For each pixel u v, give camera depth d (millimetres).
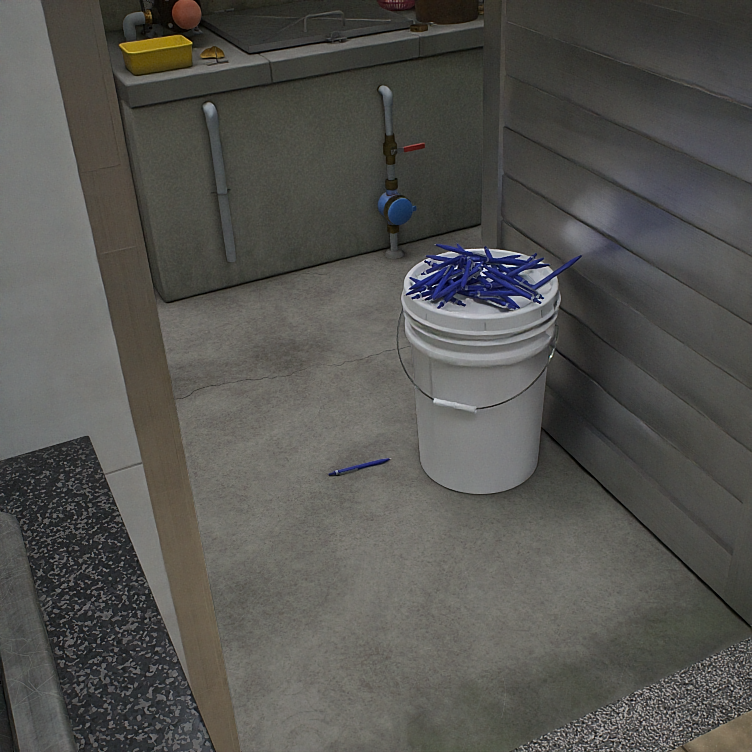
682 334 1630
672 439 1733
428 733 1507
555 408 2082
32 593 616
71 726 532
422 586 1778
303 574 1820
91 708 541
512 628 1681
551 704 1542
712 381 1589
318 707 1559
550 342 1856
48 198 670
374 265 2939
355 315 2675
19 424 739
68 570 638
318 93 2692
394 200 2848
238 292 2829
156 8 2734
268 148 2703
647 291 1690
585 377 1955
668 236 1599
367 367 2439
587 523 1902
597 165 1732
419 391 1951
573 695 1555
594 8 1626
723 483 1636
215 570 1841
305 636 1689
